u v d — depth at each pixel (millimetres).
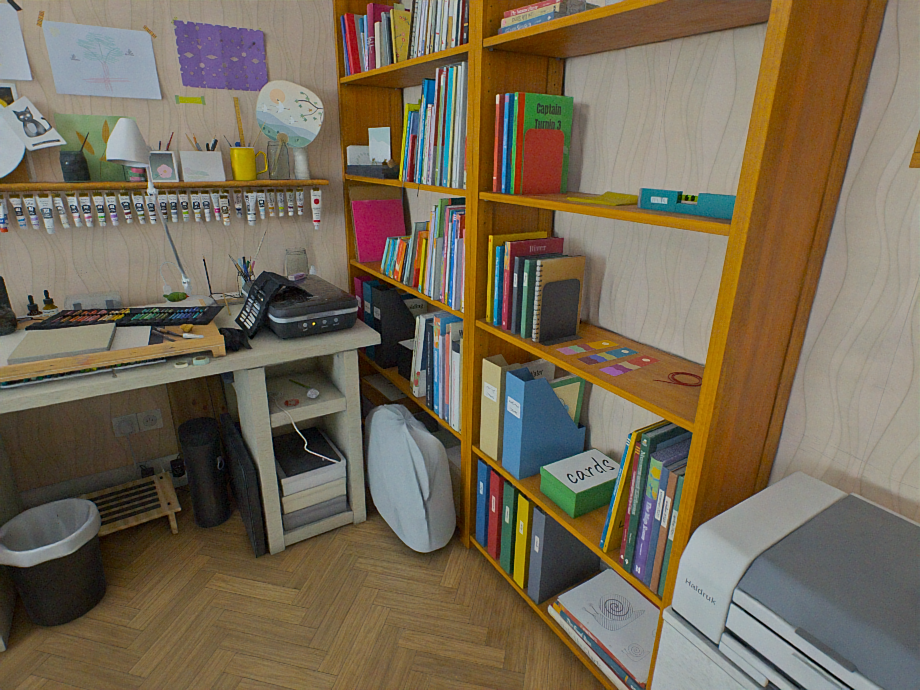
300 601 1623
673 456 1093
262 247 2205
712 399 942
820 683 696
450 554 1823
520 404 1461
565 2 1148
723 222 892
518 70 1410
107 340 1463
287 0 1996
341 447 1932
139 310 1795
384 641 1497
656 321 1370
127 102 1827
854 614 698
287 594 1647
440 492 1710
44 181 1770
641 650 1334
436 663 1436
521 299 1420
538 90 1461
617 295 1466
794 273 968
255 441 1677
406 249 1900
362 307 2372
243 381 1682
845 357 1013
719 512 1090
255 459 1743
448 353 1759
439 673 1409
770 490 956
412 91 2231
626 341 1410
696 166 1206
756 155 809
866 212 946
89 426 2053
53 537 1612
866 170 936
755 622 762
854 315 988
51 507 1605
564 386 1518
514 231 1558
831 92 861
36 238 1802
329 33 2106
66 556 1474
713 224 889
